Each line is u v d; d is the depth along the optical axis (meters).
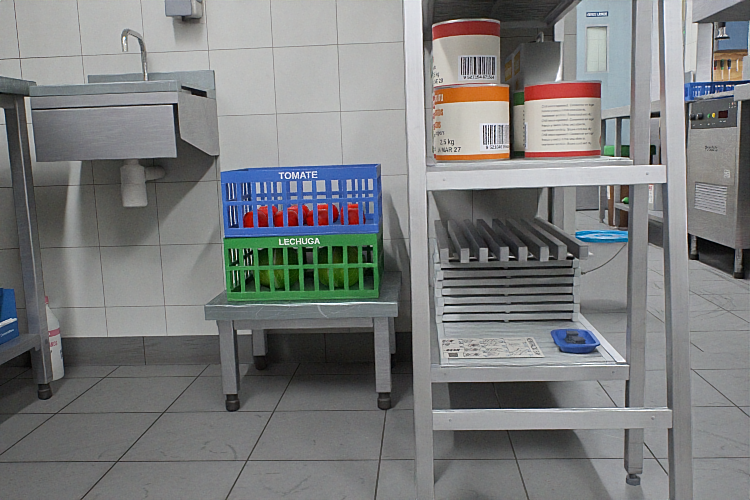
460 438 1.682
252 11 2.159
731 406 1.821
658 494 1.388
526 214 2.201
